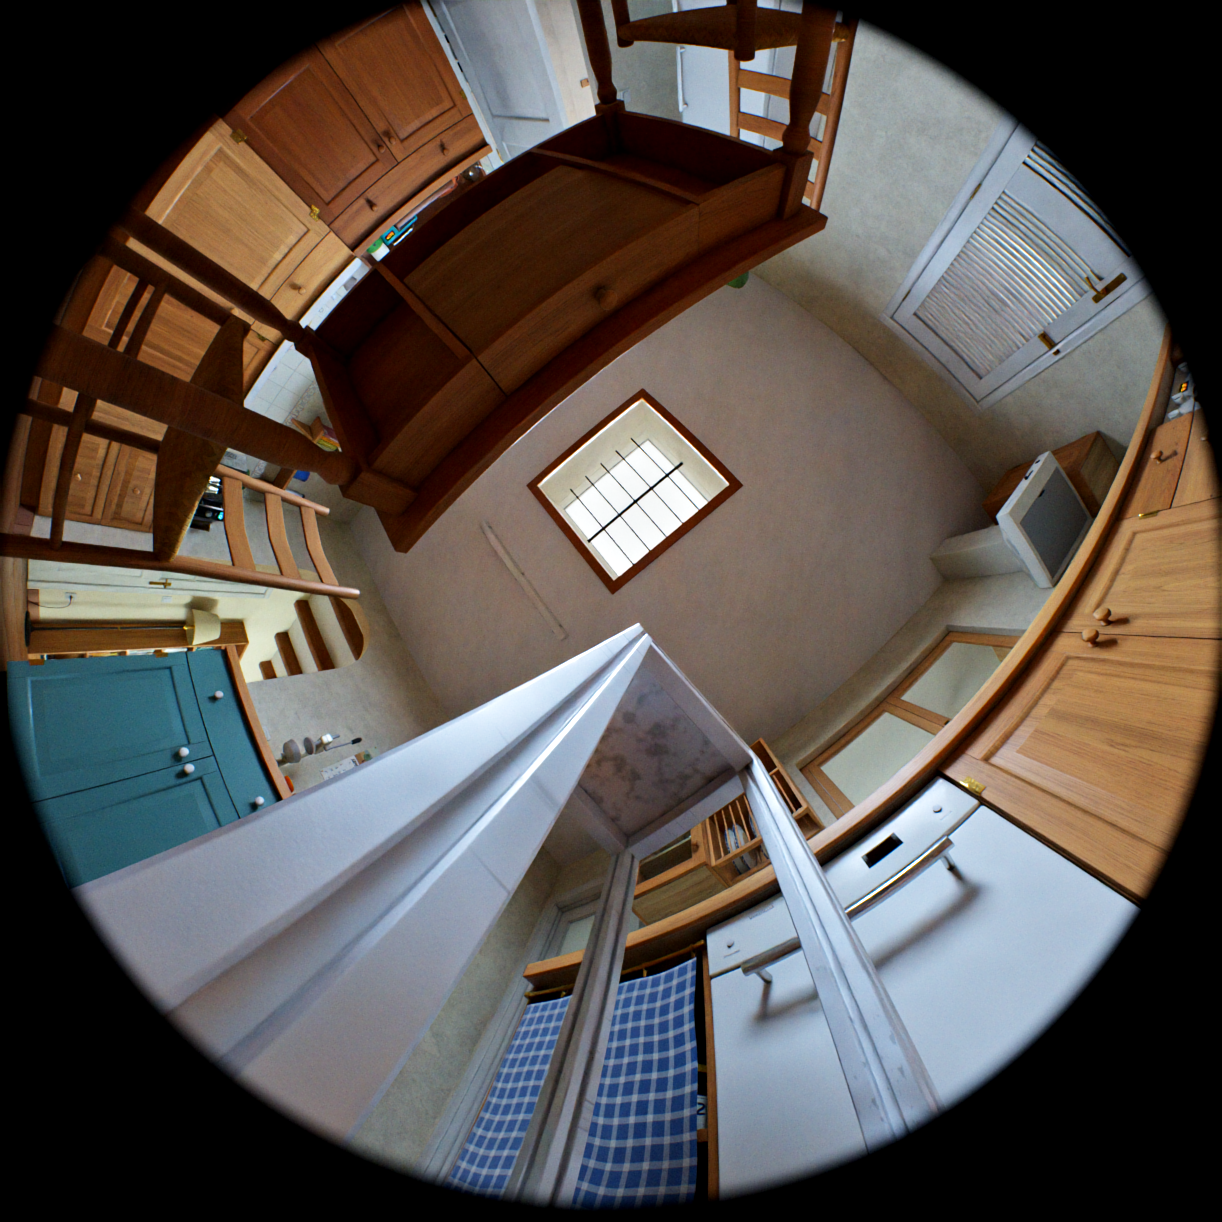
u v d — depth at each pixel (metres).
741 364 2.143
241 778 0.713
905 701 1.317
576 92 1.495
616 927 0.337
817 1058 0.175
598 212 0.403
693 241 0.417
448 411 0.456
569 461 2.406
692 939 0.506
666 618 2.154
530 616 2.349
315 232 0.733
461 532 2.520
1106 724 0.204
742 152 0.361
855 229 1.227
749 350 2.135
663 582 2.172
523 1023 0.440
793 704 1.945
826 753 1.492
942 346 1.346
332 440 1.913
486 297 0.430
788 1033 0.227
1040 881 0.166
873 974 0.120
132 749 0.442
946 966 0.179
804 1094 0.141
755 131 0.464
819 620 1.946
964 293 1.006
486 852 0.053
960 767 0.395
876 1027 0.081
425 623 2.544
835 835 0.478
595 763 0.556
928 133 0.510
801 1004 0.257
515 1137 0.179
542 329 0.433
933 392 1.626
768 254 0.450
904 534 1.842
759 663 2.011
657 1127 0.164
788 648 1.978
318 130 0.449
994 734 0.379
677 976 0.420
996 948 0.151
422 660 2.532
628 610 2.208
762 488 2.072
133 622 1.439
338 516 2.661
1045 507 0.897
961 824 0.323
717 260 0.453
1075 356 0.680
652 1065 0.264
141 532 0.945
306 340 0.517
